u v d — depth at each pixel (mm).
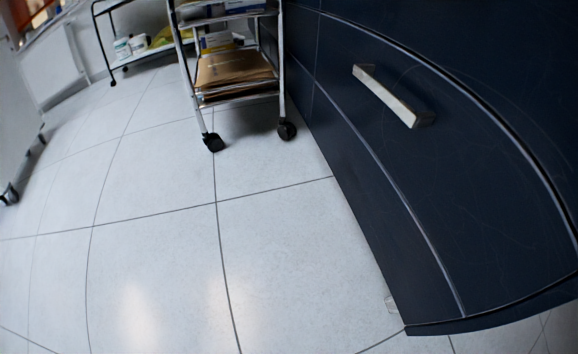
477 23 84
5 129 293
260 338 328
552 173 56
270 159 639
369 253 450
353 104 299
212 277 406
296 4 412
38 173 563
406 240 233
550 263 50
